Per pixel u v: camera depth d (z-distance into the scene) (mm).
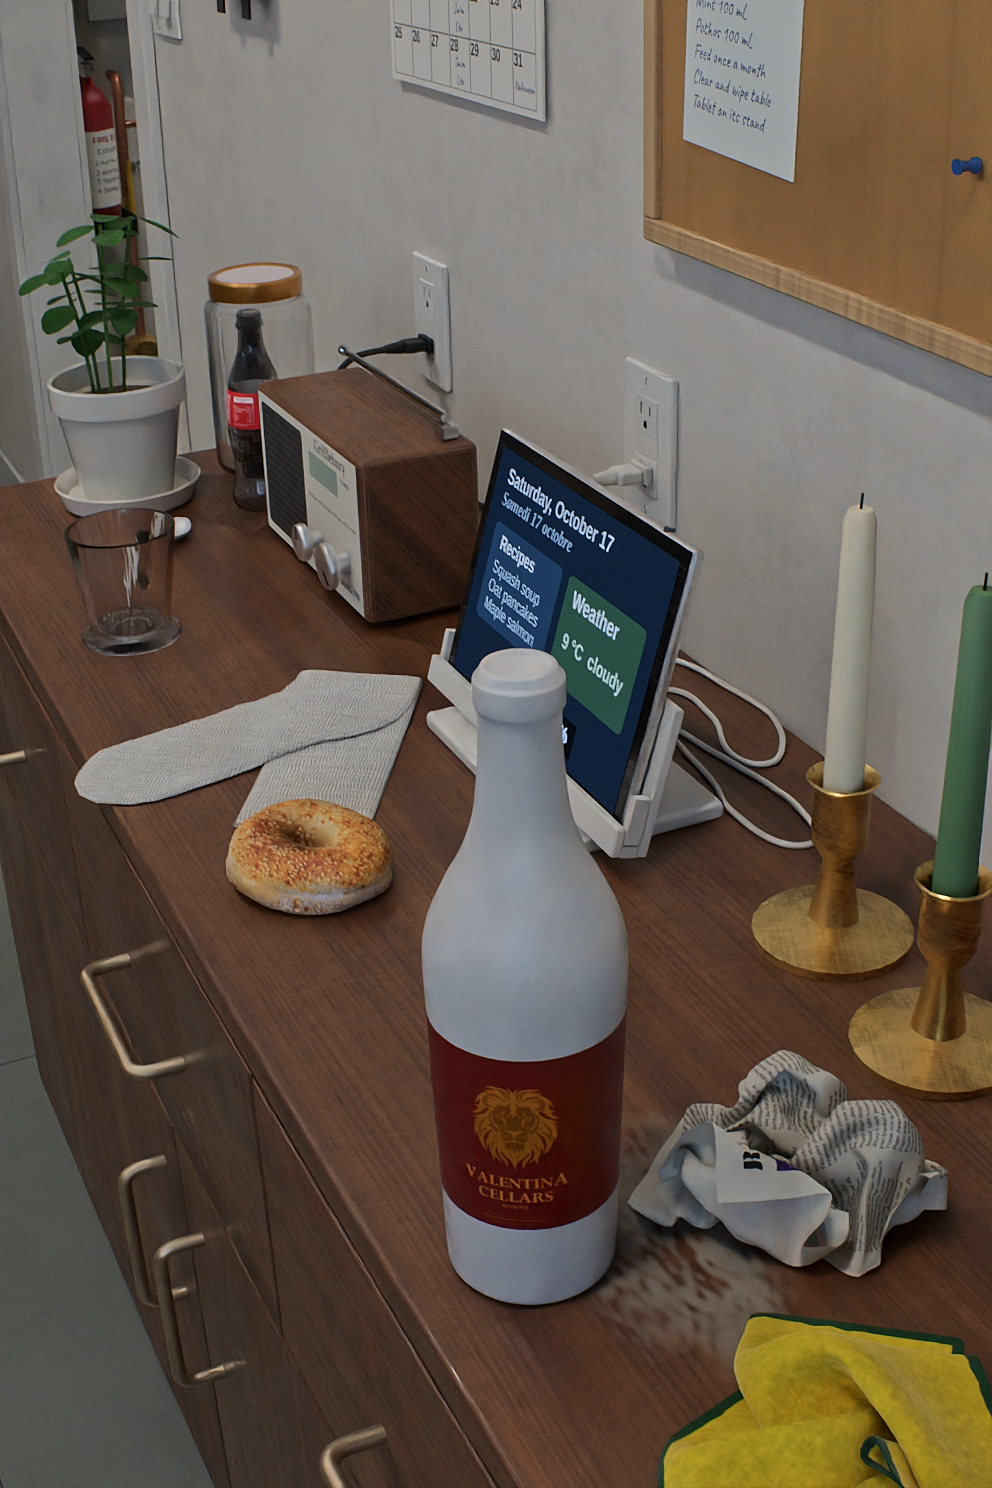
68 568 1541
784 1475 684
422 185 1623
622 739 1082
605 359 1383
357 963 1020
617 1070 748
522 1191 750
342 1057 946
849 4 991
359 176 1757
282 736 1245
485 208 1515
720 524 1283
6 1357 1854
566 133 1356
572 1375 751
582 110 1325
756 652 1278
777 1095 845
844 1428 693
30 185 3342
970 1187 844
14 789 1640
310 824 1097
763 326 1175
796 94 1056
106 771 1215
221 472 1741
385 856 1073
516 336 1517
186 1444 1751
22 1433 1763
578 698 1127
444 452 1366
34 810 1544
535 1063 718
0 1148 2149
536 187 1421
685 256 1242
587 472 1454
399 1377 834
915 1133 816
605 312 1366
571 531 1139
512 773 686
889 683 1138
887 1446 679
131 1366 1843
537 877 699
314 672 1323
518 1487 703
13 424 3918
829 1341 711
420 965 1017
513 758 683
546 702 675
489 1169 749
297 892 1054
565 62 1331
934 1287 788
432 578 1407
